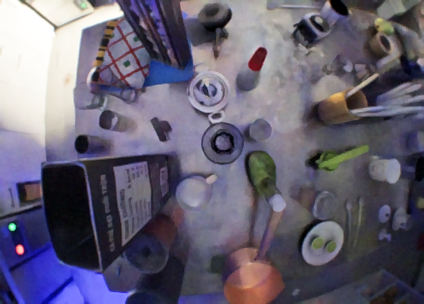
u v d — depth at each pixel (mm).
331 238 478
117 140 489
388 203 486
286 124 490
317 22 484
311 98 492
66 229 189
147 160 328
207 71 442
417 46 450
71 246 189
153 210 334
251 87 472
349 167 488
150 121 466
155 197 348
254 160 437
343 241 483
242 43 495
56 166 183
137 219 256
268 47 495
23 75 1032
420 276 1203
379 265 1345
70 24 1394
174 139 489
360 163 488
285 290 1345
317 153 489
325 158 451
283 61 494
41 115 1330
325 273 1347
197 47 495
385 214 474
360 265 1347
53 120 1373
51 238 159
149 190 315
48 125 1373
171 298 327
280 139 490
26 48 1011
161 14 269
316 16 460
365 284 1235
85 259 177
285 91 492
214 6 430
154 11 275
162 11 266
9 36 776
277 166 488
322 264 482
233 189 487
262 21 497
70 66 1383
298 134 490
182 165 488
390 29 446
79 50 495
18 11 778
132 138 489
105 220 176
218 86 436
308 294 1343
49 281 964
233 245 484
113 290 480
